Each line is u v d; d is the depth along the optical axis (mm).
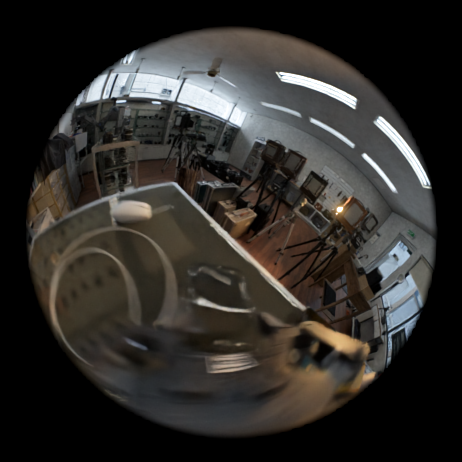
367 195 1871
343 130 1008
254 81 968
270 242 1828
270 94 1286
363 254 2121
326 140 1974
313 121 1553
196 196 1696
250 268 192
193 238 191
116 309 72
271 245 1784
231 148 4303
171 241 169
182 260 156
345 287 1814
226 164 2867
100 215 130
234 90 1570
